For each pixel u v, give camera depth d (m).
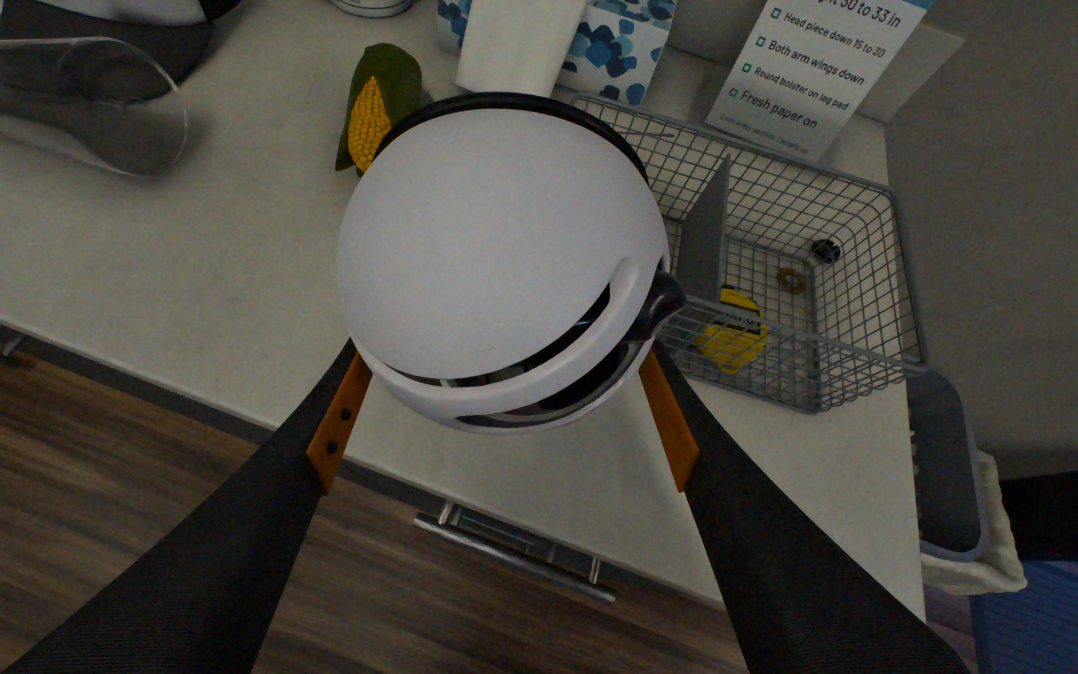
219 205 0.345
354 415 0.102
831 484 0.314
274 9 0.464
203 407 0.604
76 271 0.303
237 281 0.318
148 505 1.012
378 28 0.476
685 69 0.527
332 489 1.083
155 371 0.281
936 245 0.668
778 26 0.410
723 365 0.308
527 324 0.073
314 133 0.393
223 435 1.103
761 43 0.421
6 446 1.024
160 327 0.295
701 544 0.282
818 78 0.423
